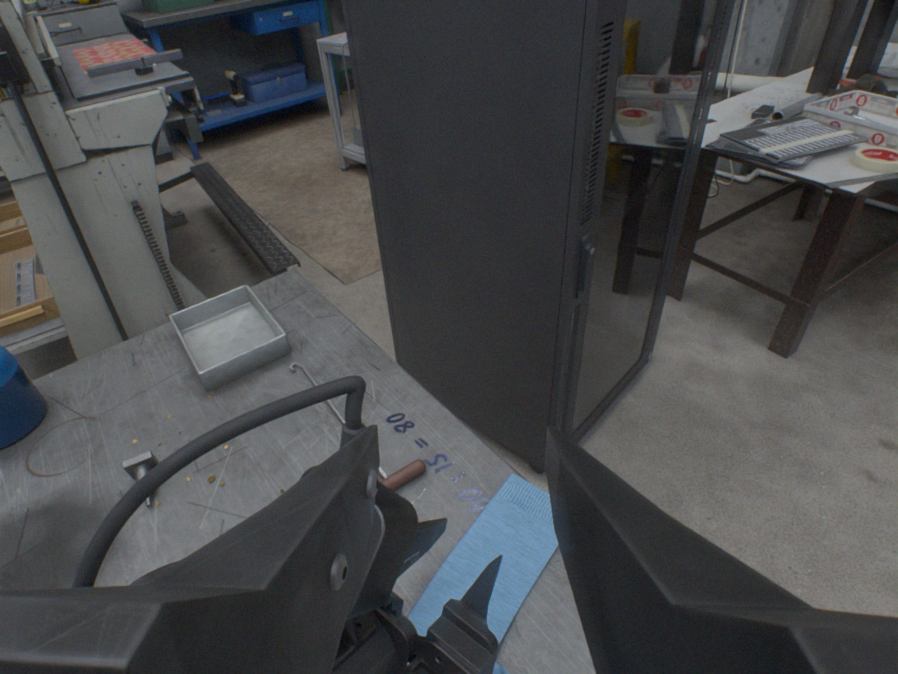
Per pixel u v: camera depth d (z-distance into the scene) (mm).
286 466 490
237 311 687
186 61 3791
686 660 62
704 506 1320
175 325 631
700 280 2042
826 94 1658
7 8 1218
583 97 799
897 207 2238
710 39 1045
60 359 2025
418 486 461
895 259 2032
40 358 2041
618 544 79
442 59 949
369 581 198
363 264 2356
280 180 3182
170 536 445
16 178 1381
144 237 1629
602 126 857
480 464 473
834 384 1583
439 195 1132
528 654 351
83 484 495
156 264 1688
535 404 1253
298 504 89
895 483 1318
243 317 676
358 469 104
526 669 345
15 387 533
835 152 1343
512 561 399
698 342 1778
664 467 1418
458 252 1180
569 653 350
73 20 2973
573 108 819
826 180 1232
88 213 1516
